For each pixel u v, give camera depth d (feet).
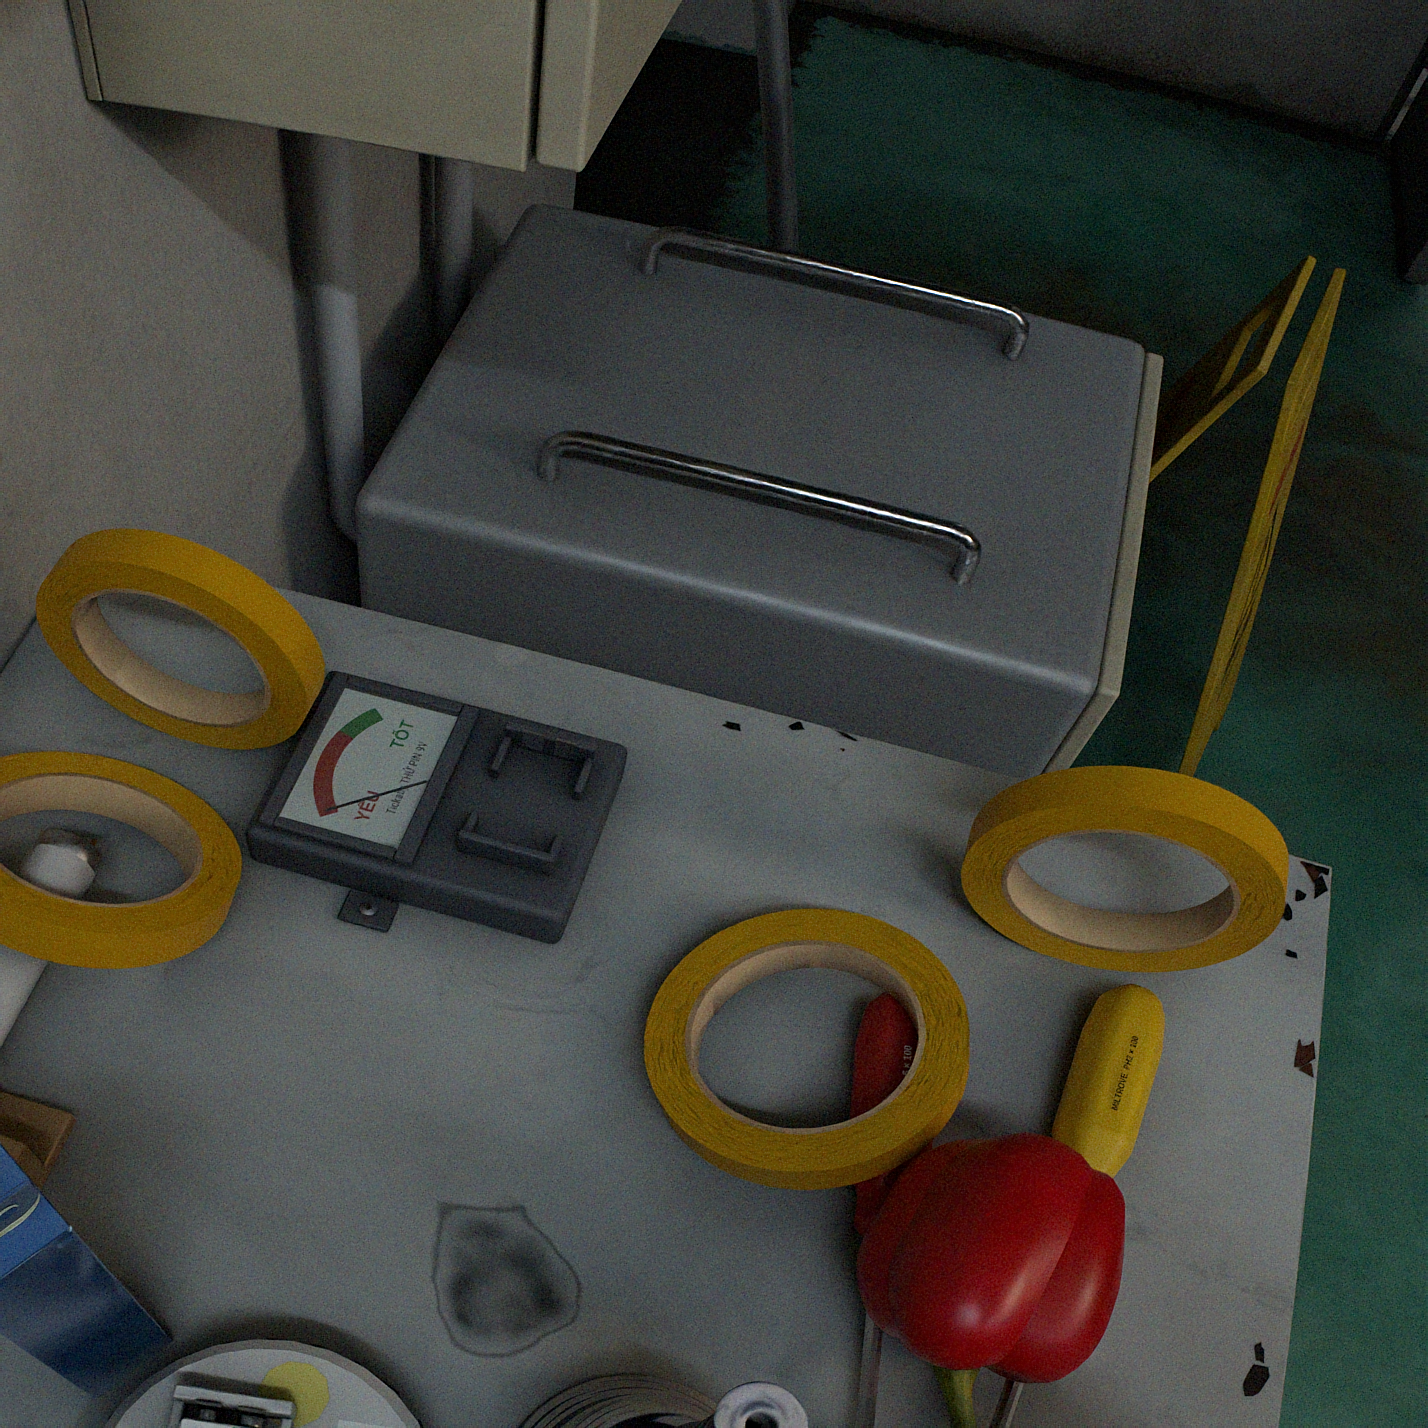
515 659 2.020
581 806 1.812
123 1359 1.489
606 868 1.861
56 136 1.670
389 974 1.783
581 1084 1.719
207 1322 1.576
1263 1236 1.642
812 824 1.900
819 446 2.791
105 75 1.650
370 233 2.801
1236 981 1.803
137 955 1.634
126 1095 1.700
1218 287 6.765
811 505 2.582
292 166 2.343
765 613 2.624
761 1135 1.585
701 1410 1.377
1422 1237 4.474
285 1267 1.608
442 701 1.869
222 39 1.566
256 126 2.163
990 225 6.923
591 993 1.777
